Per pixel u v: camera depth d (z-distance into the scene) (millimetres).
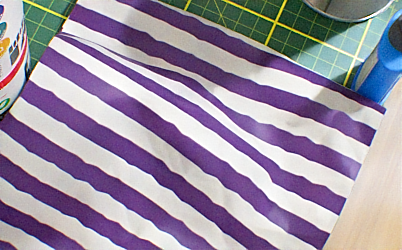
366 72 532
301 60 566
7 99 492
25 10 559
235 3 574
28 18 558
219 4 573
